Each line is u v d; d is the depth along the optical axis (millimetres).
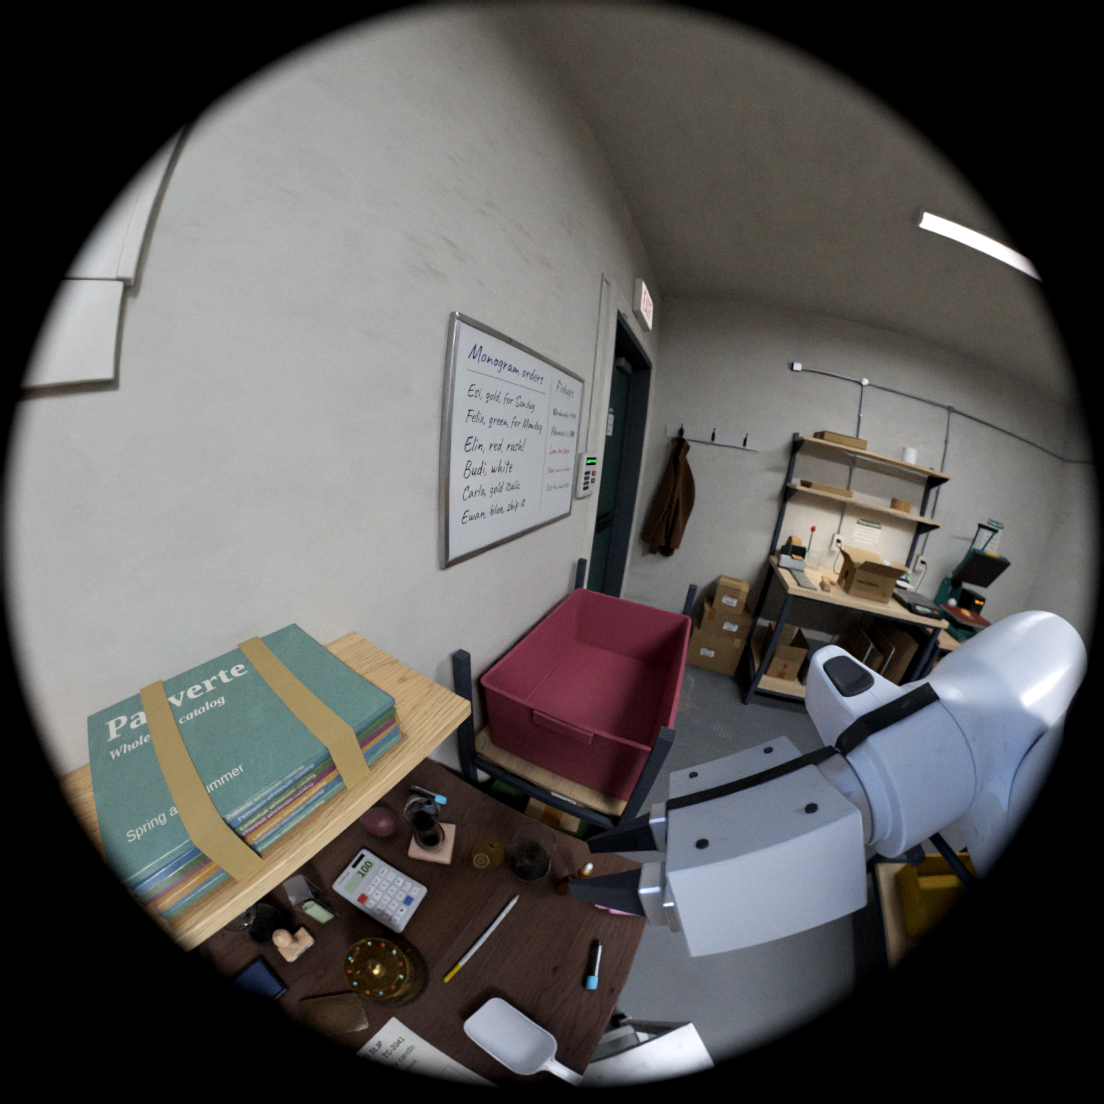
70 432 93
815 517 1928
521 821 530
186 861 73
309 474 347
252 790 137
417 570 564
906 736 87
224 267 173
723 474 2175
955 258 492
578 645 1294
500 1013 169
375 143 229
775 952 450
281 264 225
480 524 692
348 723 224
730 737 1551
